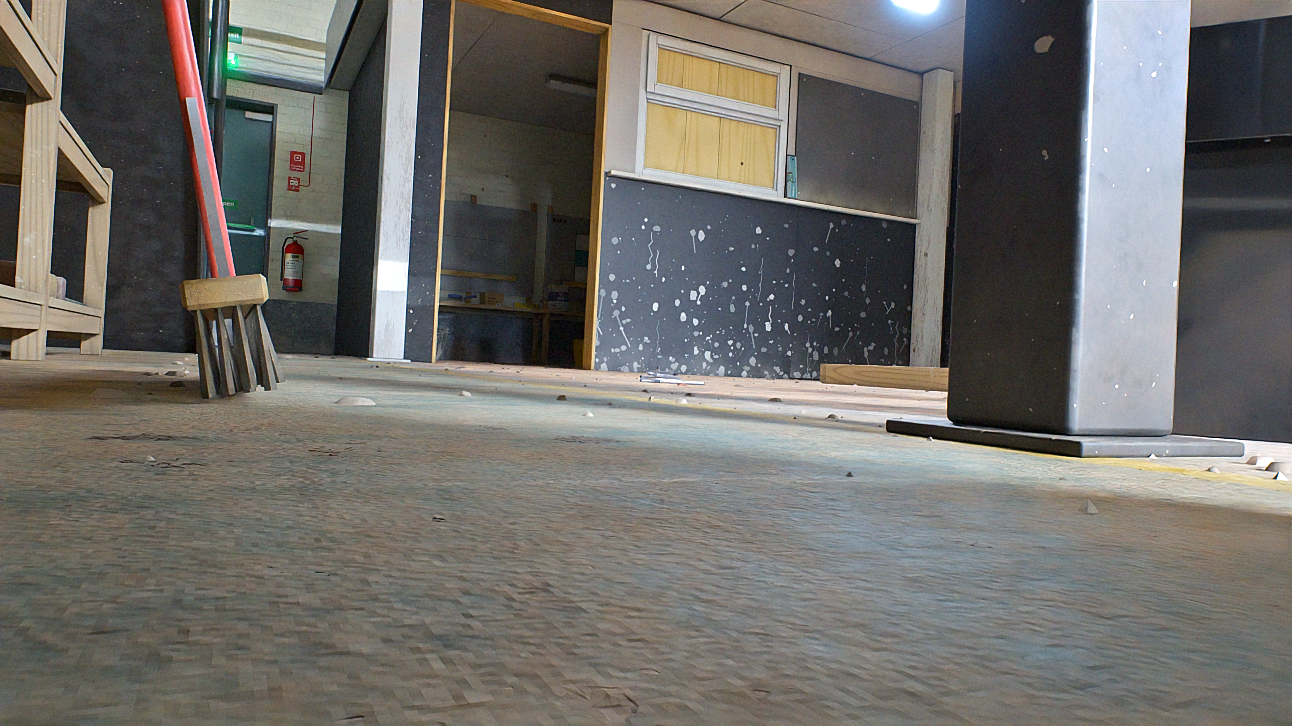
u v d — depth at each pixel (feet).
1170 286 2.275
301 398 2.703
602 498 1.023
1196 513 1.154
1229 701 0.454
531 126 25.930
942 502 1.135
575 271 26.414
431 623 0.516
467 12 17.698
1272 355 3.044
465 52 20.060
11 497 0.842
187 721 0.366
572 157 26.542
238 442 1.411
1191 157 3.188
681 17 17.001
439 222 14.865
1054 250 2.173
